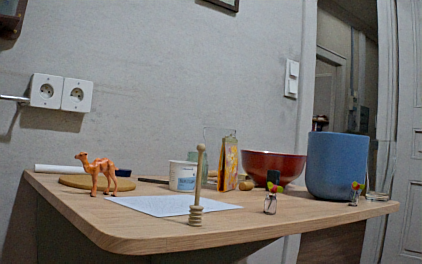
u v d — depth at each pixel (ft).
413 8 6.709
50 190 1.986
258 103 4.450
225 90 4.114
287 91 4.744
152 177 3.362
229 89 4.151
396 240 6.675
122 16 3.284
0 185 2.629
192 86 3.830
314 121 23.722
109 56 3.230
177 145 3.742
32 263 2.794
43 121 2.867
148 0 3.447
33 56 2.775
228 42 4.117
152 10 3.483
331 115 16.201
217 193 2.727
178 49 3.701
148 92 3.508
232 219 1.813
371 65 17.946
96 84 3.165
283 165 3.240
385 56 7.485
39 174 2.568
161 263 3.312
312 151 2.820
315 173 2.765
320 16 14.874
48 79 2.764
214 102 4.022
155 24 3.515
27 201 2.784
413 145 6.636
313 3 5.060
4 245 2.635
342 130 16.008
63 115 2.982
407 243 6.476
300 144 4.905
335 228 13.186
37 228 2.789
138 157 3.466
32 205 2.813
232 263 2.619
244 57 4.280
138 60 3.421
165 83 3.623
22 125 2.748
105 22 3.179
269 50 4.548
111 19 3.215
